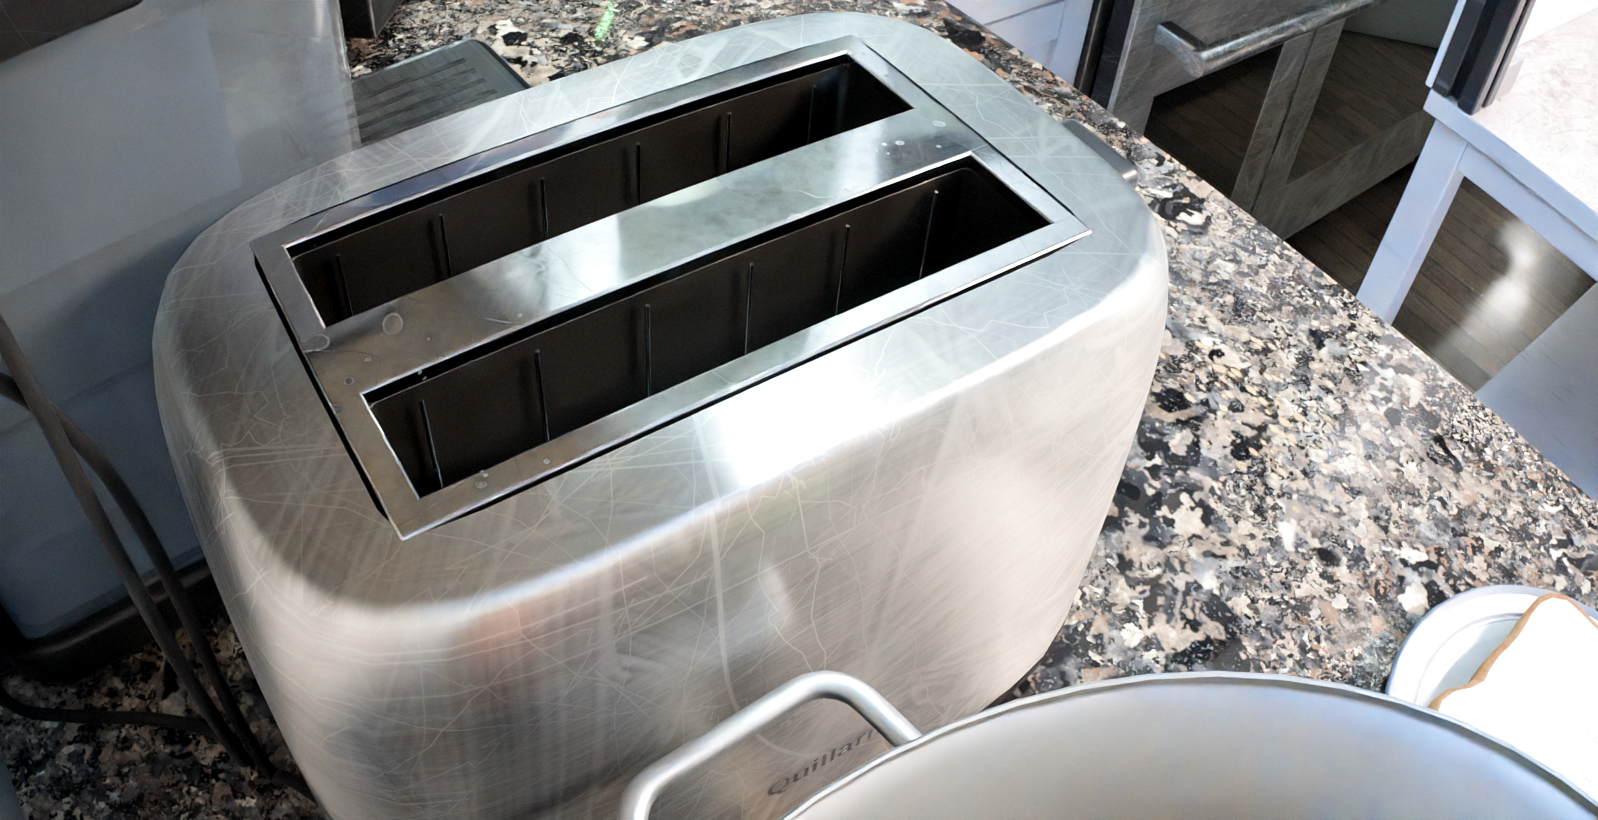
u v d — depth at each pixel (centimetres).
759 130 36.4
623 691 26.6
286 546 23.5
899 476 27.8
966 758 26.9
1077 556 38.4
